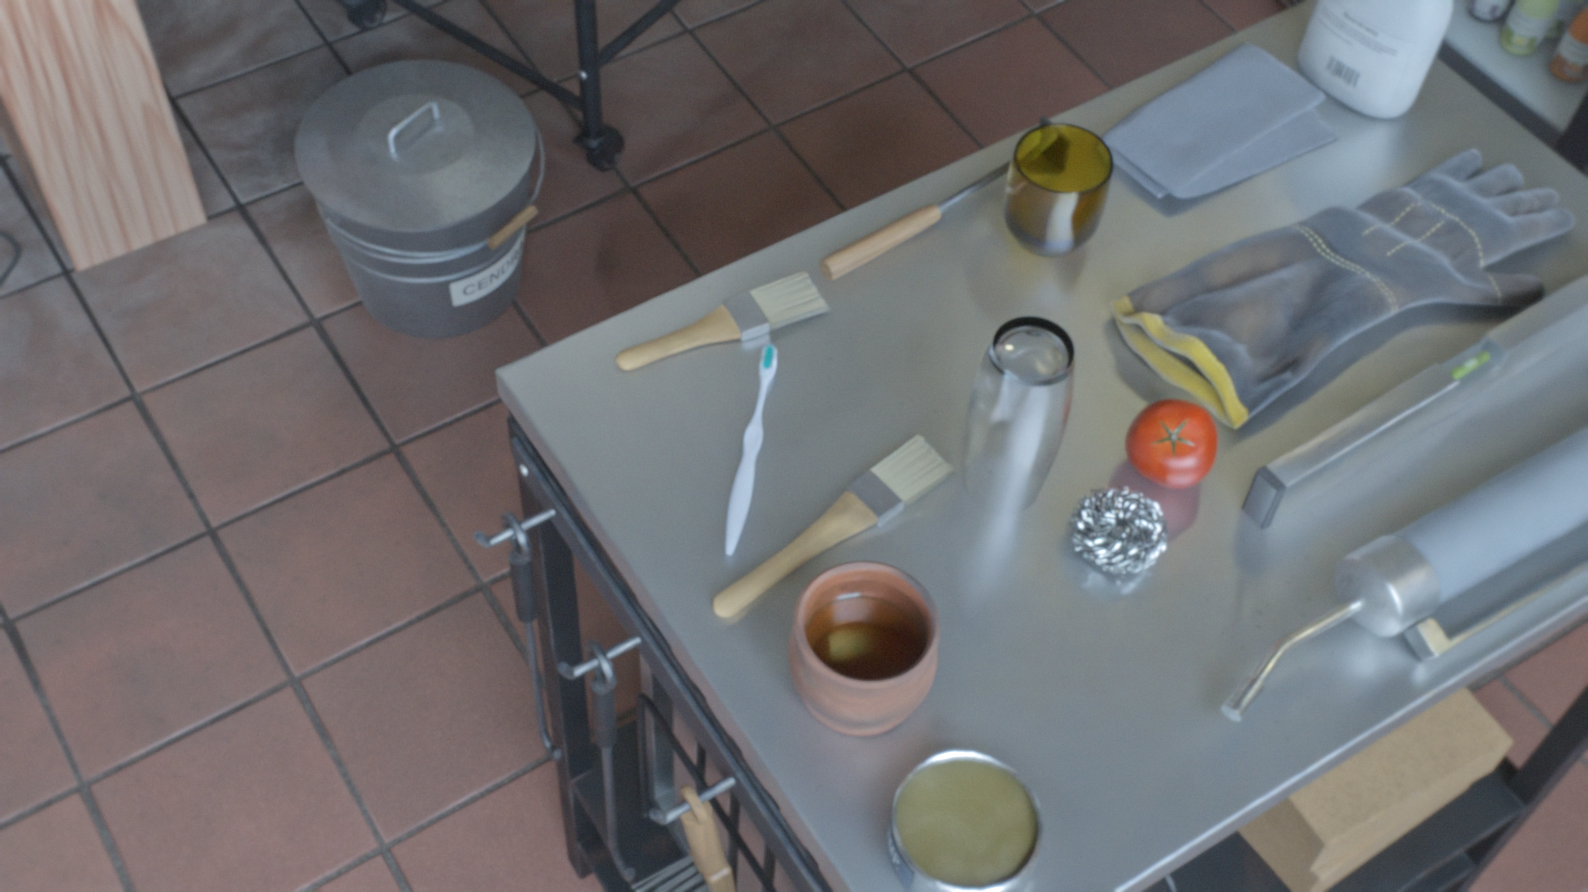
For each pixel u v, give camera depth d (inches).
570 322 101.57
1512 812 75.46
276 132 109.31
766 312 55.80
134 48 94.15
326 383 98.45
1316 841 69.38
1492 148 61.55
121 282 102.06
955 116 112.39
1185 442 51.45
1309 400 55.03
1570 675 90.67
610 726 55.12
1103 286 57.43
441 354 99.90
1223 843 74.09
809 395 54.47
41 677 87.63
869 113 112.18
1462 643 50.26
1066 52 116.00
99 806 83.92
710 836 51.18
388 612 90.25
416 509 93.87
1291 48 64.18
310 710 87.12
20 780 84.56
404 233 91.67
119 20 92.54
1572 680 90.51
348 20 115.28
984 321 56.42
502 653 89.11
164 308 101.08
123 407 97.06
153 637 89.04
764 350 54.75
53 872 82.06
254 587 90.85
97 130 96.47
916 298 56.87
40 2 89.54
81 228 100.42
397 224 91.15
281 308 101.38
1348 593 49.56
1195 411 51.71
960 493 52.56
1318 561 51.64
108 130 96.83
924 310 56.59
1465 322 57.04
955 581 50.80
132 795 84.25
